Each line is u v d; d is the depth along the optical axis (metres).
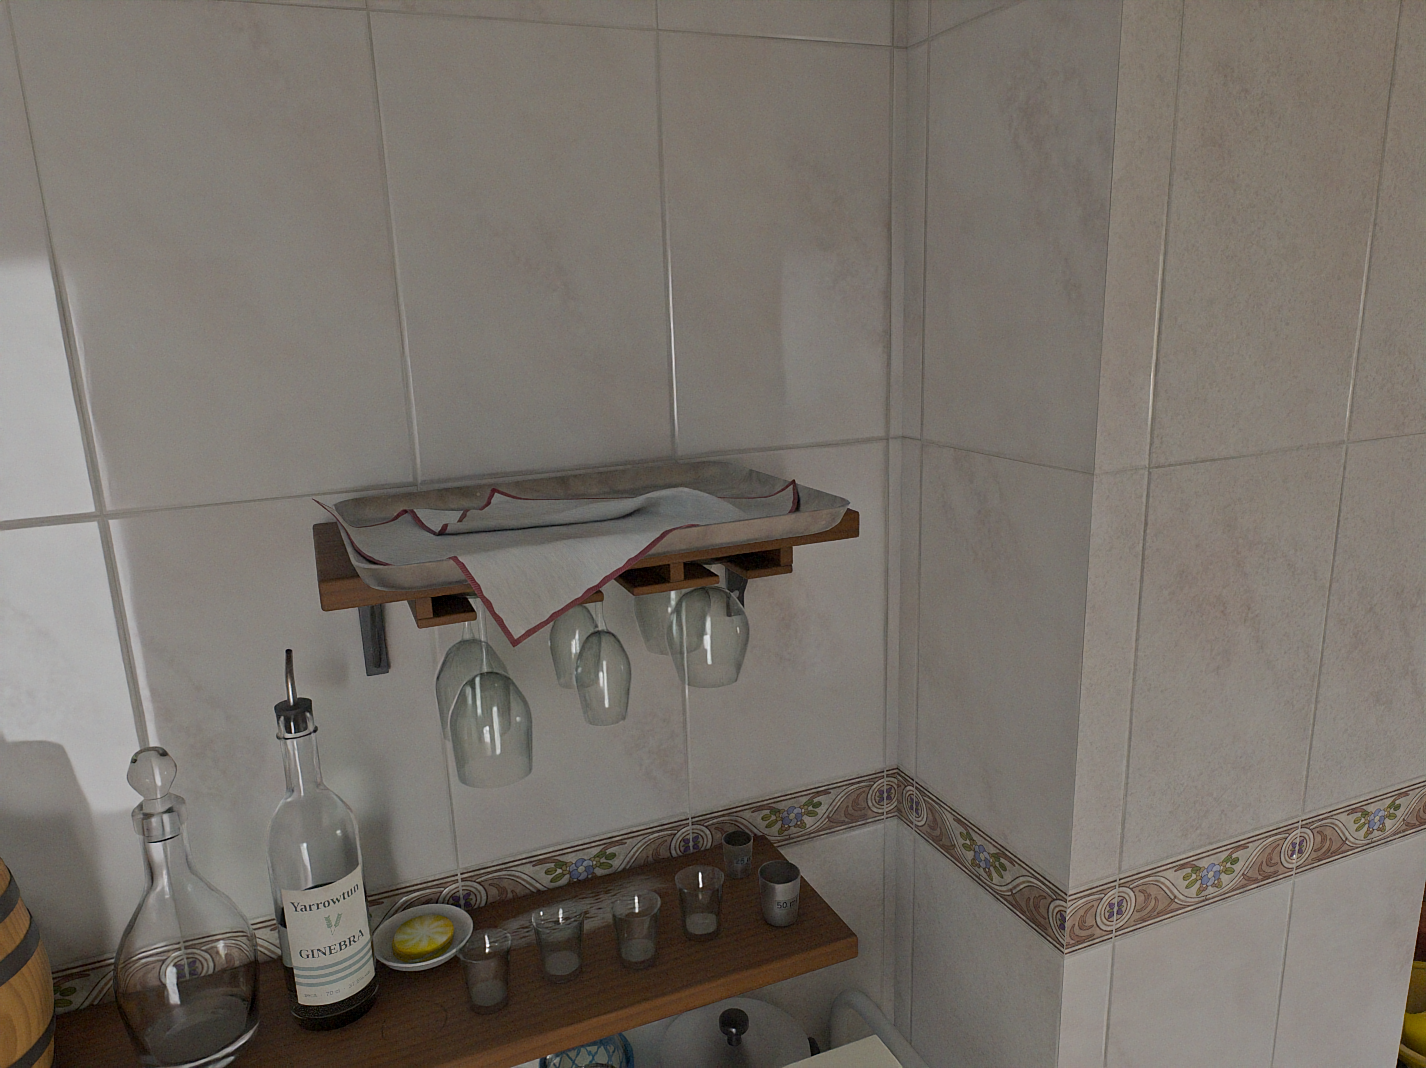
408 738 0.948
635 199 0.923
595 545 0.671
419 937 0.927
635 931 0.959
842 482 1.074
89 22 0.738
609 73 0.890
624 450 0.971
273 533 0.863
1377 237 0.900
